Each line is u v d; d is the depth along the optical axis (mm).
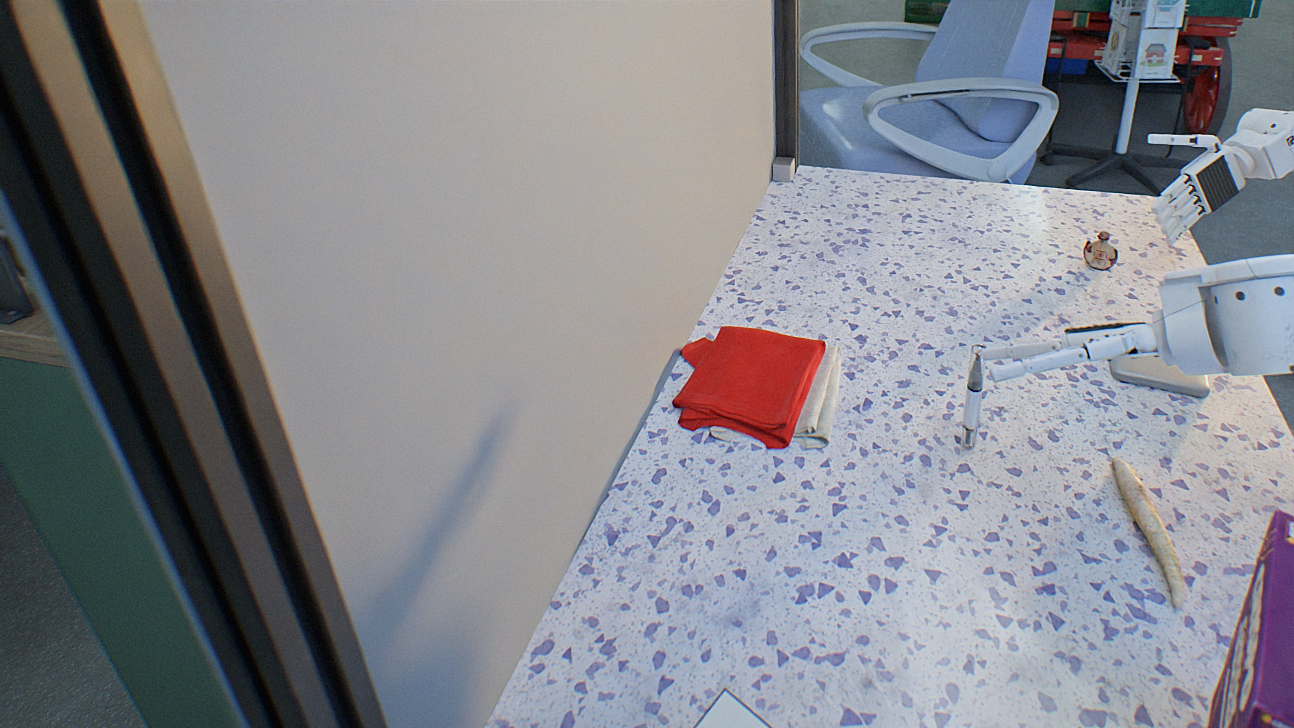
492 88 562
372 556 474
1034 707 629
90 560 1041
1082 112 3877
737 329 1042
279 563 366
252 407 334
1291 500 813
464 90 530
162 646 1094
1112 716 623
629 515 804
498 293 591
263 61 372
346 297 437
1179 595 706
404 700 516
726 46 1139
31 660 1418
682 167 989
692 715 626
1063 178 3208
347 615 401
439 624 548
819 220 1371
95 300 292
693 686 647
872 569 745
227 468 324
